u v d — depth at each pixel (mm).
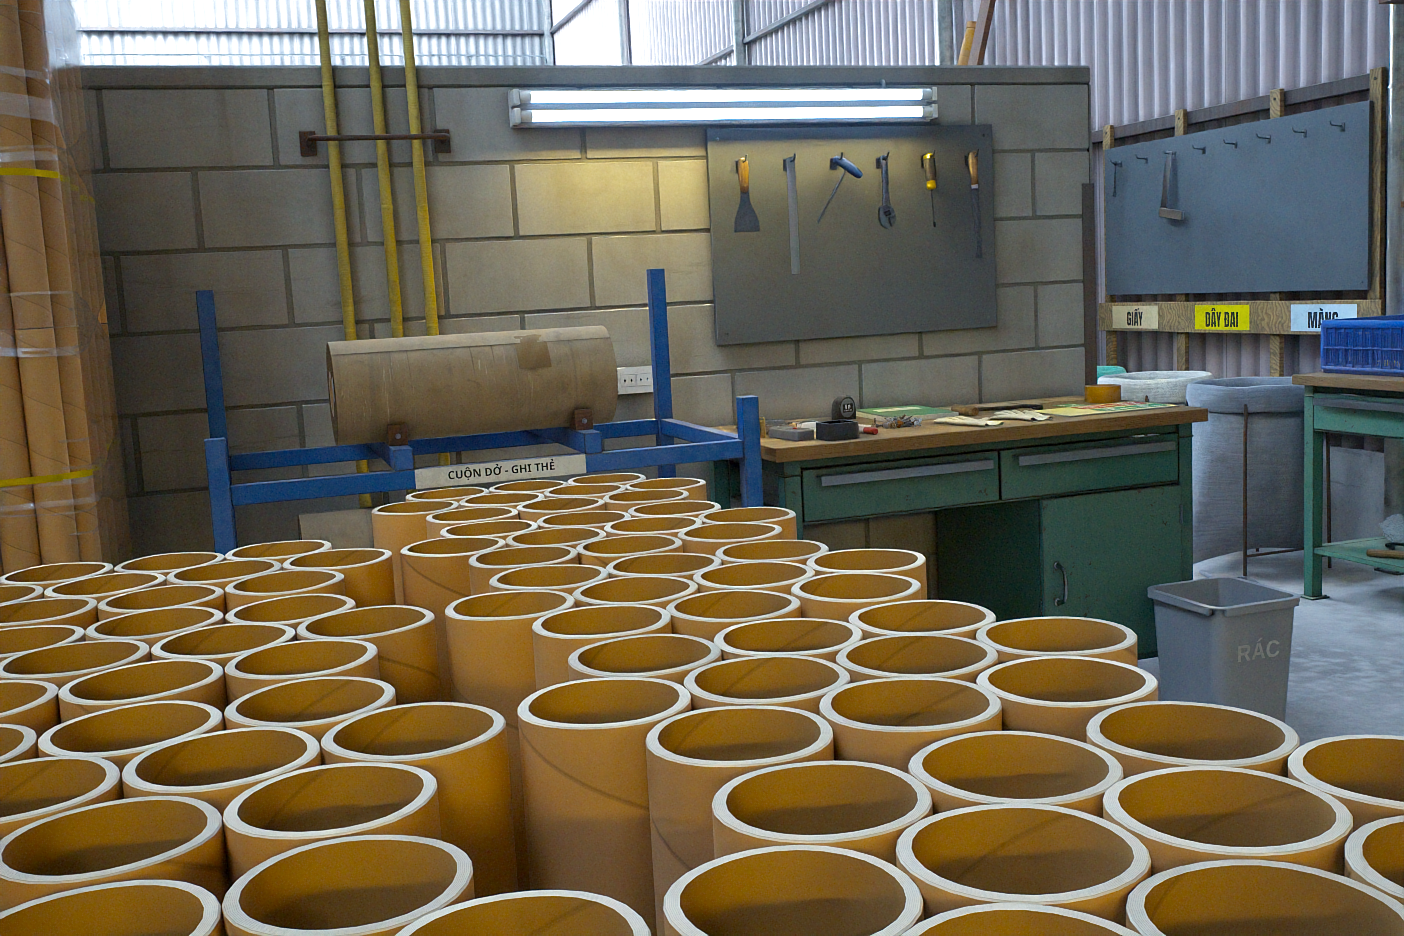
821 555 745
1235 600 3696
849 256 4018
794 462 3397
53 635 677
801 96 3858
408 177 3614
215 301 3494
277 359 3556
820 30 10197
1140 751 419
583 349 3013
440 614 810
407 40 3553
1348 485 5704
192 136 3436
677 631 631
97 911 362
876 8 9303
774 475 3624
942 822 378
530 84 3690
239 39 16738
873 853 368
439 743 510
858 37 9636
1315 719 3745
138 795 437
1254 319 6002
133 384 3451
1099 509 3680
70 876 372
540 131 3710
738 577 736
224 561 842
